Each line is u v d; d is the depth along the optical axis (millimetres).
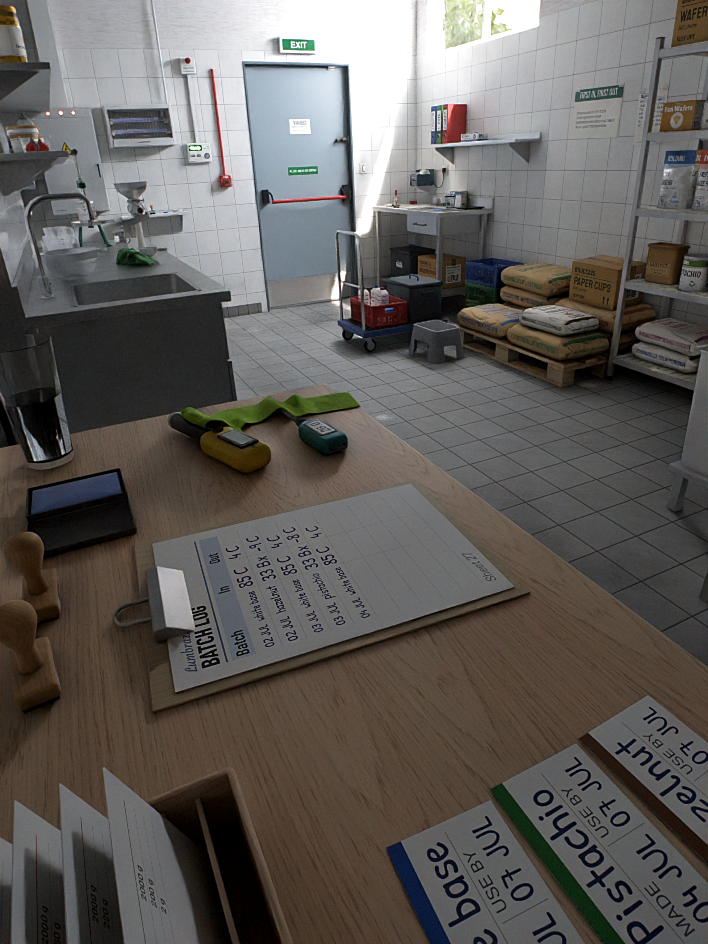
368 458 771
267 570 560
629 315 3689
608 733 390
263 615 504
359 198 5773
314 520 635
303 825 345
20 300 1853
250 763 383
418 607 505
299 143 5377
